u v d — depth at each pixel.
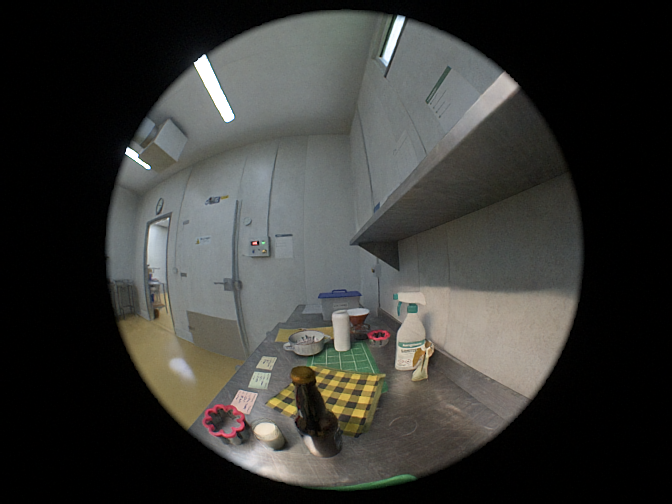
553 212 0.081
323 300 1.066
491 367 0.187
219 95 0.686
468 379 0.199
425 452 0.068
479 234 0.308
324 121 1.715
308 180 1.867
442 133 0.358
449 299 0.435
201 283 1.462
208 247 1.527
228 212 1.605
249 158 1.810
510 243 0.206
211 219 1.564
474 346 0.277
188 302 1.387
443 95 0.261
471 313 0.322
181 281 1.487
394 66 0.417
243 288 1.644
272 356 0.483
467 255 0.358
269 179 1.813
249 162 1.804
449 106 0.266
